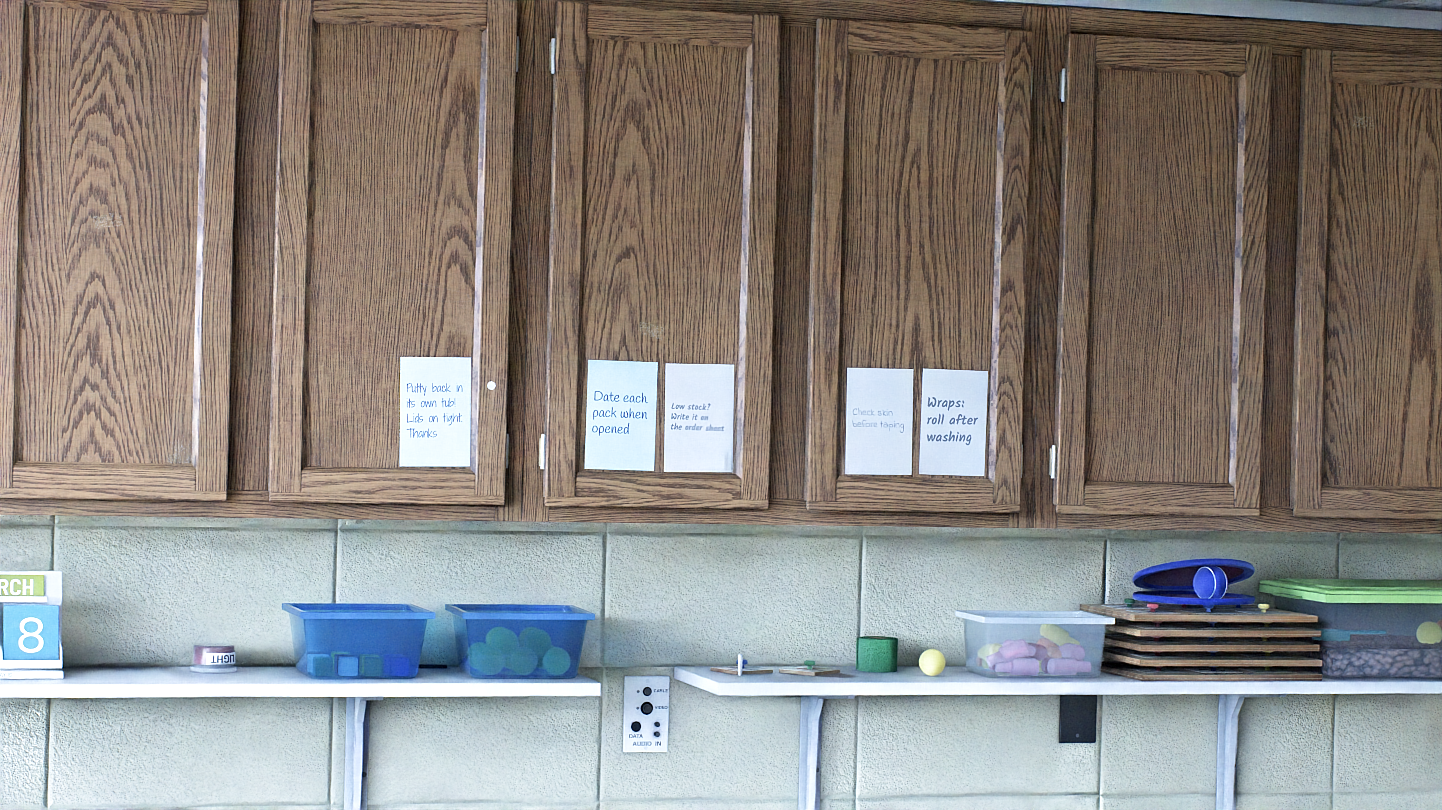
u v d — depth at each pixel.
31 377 3.972
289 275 4.057
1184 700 4.780
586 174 4.175
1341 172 4.495
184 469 4.022
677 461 4.215
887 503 4.295
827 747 4.616
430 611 4.245
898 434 4.305
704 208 4.223
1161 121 4.414
